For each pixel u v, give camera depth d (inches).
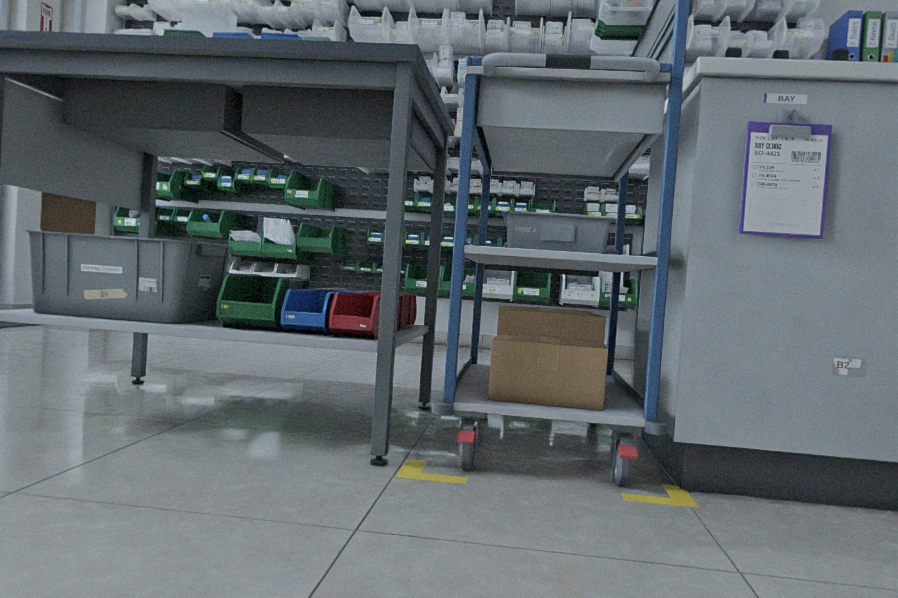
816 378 55.73
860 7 159.69
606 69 56.70
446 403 58.63
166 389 87.26
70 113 71.44
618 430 57.93
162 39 59.40
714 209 56.32
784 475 57.28
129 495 47.51
